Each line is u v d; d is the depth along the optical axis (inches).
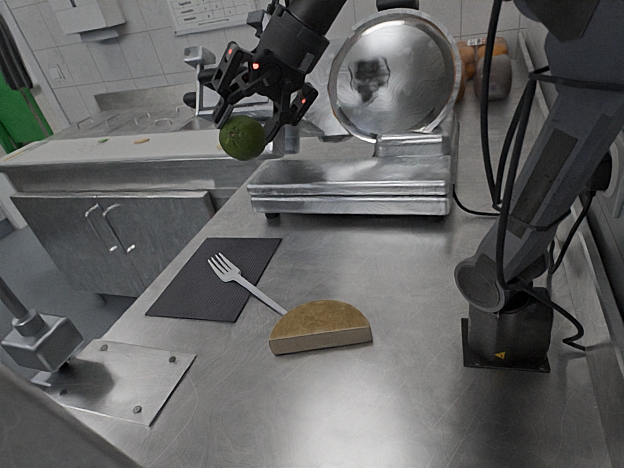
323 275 27.24
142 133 68.24
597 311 17.41
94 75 85.90
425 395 18.83
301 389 20.27
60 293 94.92
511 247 15.20
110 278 77.35
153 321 26.45
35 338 21.86
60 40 83.43
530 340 18.45
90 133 73.54
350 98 33.21
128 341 25.32
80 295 92.83
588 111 11.16
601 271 18.39
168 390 21.47
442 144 30.32
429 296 23.94
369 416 18.47
